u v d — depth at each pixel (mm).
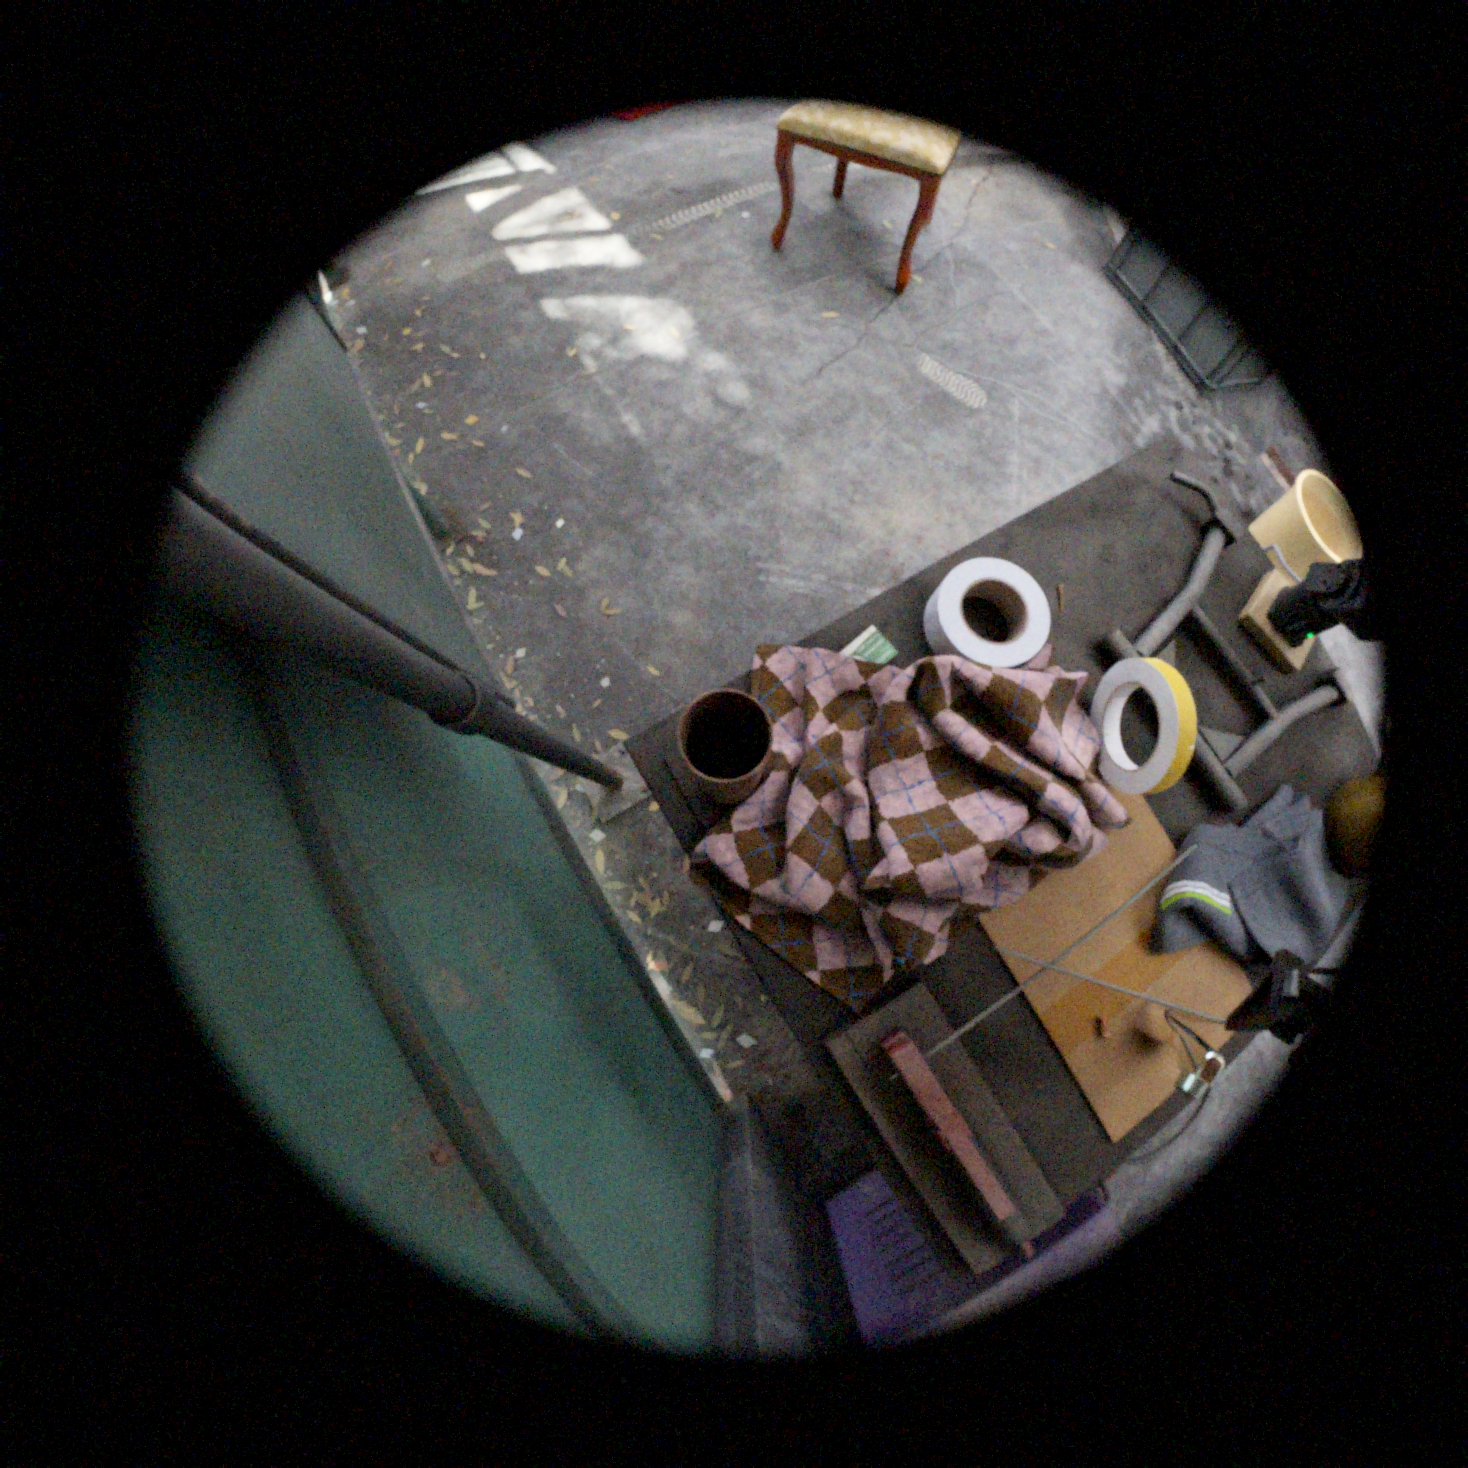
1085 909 490
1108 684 498
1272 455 1482
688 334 1498
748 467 1409
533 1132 479
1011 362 1516
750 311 1523
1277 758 530
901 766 479
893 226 1624
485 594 1319
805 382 1470
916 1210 438
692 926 1183
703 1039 1139
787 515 1385
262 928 327
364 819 518
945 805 458
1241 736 534
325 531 413
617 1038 807
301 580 293
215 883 306
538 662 1289
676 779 503
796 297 1536
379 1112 330
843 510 1393
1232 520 552
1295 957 306
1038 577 560
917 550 1377
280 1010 304
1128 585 562
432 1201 318
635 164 1667
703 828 496
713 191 1636
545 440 1410
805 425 1441
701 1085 1021
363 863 479
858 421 1450
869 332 1517
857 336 1512
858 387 1473
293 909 365
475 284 1525
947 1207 423
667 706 1278
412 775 667
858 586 1352
